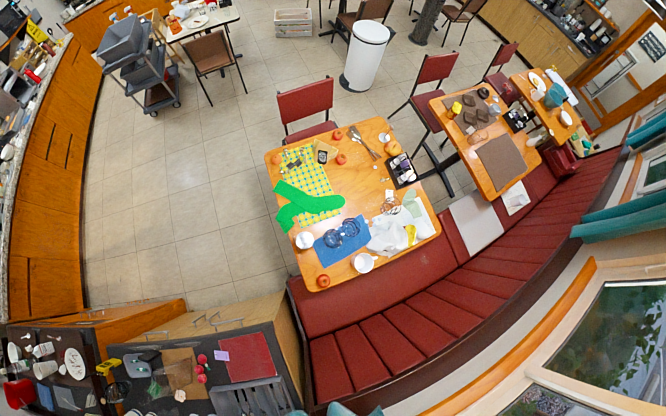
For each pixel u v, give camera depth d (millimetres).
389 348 682
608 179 616
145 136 2188
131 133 2228
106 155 2132
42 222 1265
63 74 1860
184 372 591
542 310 434
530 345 344
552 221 802
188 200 1844
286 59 2500
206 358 615
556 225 741
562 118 1052
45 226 1284
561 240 612
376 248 841
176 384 566
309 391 567
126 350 622
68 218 1578
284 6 3078
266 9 3073
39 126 1451
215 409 498
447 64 1375
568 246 547
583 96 1764
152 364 602
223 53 1977
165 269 1590
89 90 2337
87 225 1781
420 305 895
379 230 936
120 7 2707
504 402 262
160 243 1688
